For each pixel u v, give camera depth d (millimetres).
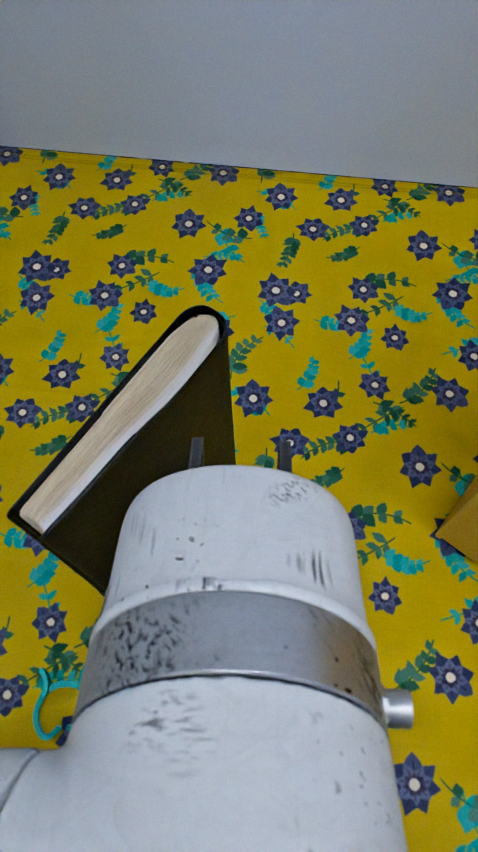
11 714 329
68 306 433
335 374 409
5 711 330
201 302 433
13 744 323
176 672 128
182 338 242
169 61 411
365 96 416
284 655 132
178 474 192
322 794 114
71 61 420
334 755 121
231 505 176
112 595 169
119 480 234
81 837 108
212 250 452
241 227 460
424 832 306
